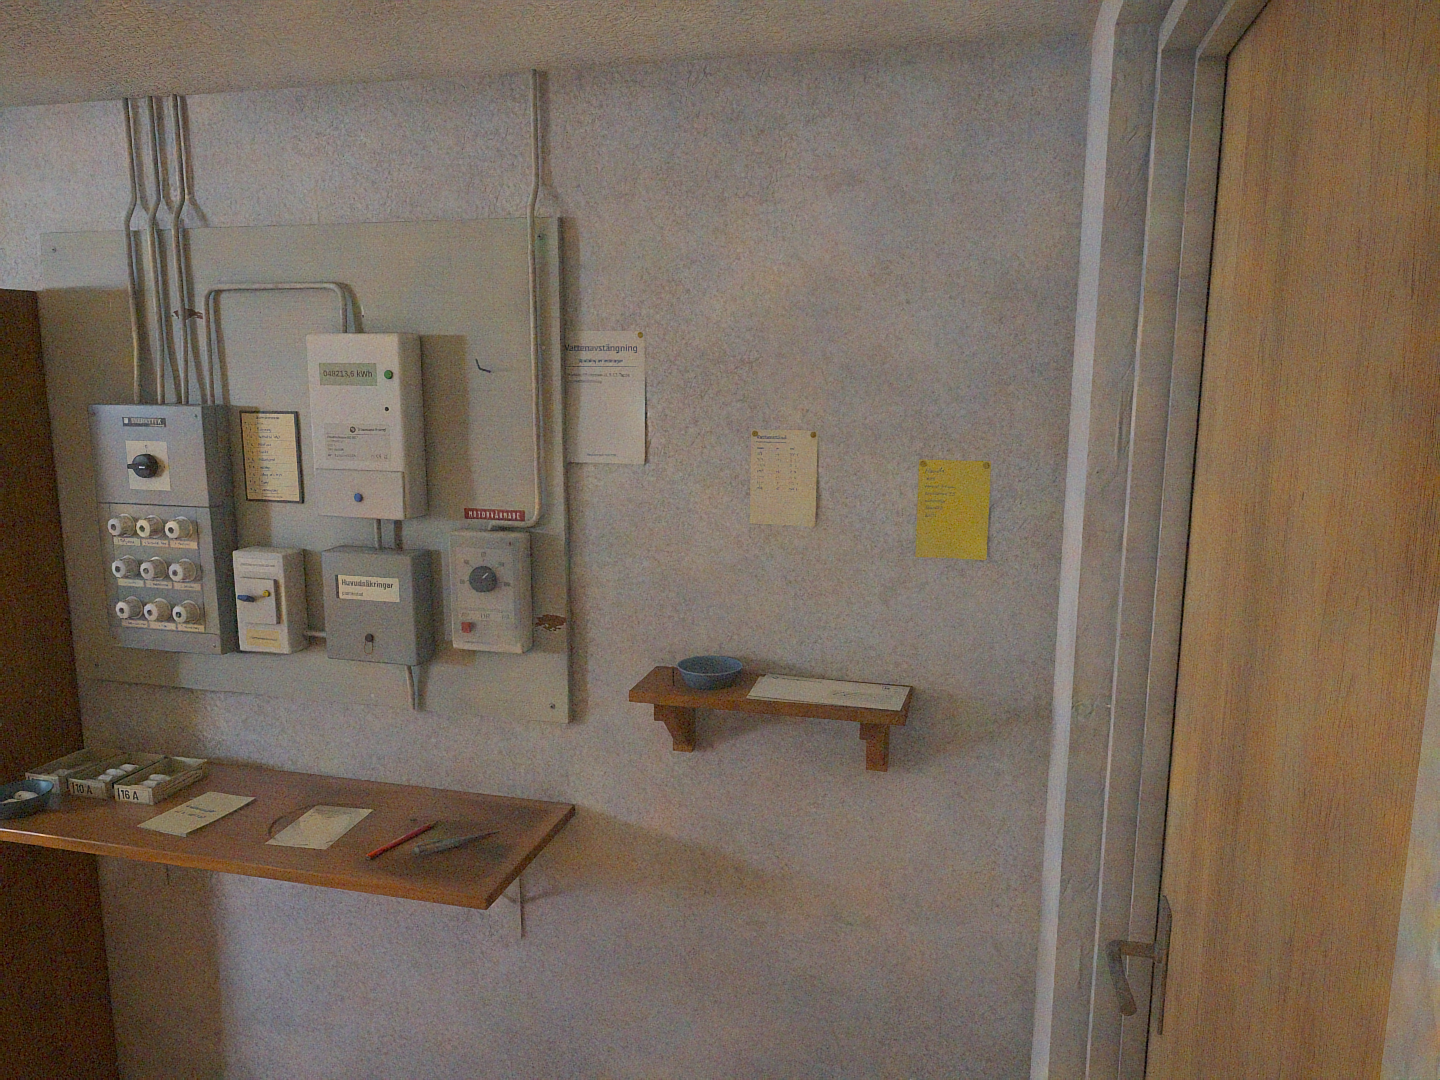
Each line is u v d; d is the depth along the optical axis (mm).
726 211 1568
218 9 1327
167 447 1786
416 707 1822
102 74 1633
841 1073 1758
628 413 1656
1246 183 955
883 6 1305
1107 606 1226
